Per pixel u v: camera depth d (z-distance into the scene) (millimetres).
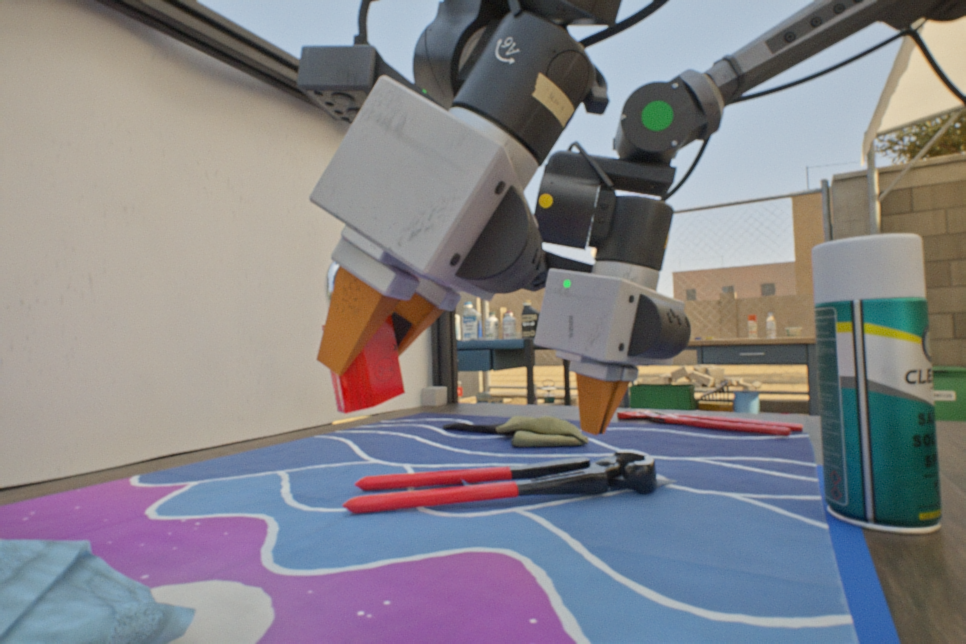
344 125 923
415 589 266
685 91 398
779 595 250
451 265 220
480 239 233
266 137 779
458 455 579
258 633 231
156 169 641
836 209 4358
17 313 522
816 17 394
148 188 630
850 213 4310
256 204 761
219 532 359
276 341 774
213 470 544
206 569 299
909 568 277
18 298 523
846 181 4328
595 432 424
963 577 266
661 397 4425
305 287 826
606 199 414
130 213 607
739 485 433
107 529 373
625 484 415
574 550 310
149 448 620
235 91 744
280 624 238
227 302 716
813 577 267
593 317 368
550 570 284
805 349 3789
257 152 767
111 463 579
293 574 289
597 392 411
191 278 677
